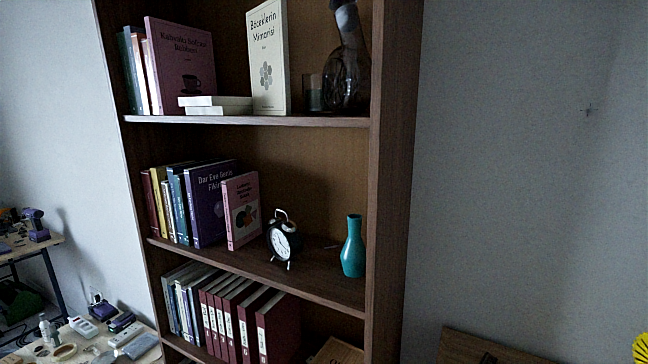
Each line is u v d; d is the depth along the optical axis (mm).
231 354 896
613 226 581
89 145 1546
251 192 878
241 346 853
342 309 604
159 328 1009
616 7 508
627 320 606
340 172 831
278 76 618
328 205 878
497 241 691
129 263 1650
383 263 578
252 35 674
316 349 960
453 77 654
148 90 784
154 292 977
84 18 1290
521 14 572
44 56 1552
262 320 782
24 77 1733
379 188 496
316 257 792
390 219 587
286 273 718
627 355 621
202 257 802
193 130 1038
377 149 472
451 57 646
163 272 998
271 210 997
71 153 1672
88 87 1412
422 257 792
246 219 869
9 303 2488
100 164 1538
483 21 603
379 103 453
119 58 806
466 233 721
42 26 1486
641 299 587
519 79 597
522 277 683
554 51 561
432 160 718
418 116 710
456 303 776
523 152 624
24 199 2257
